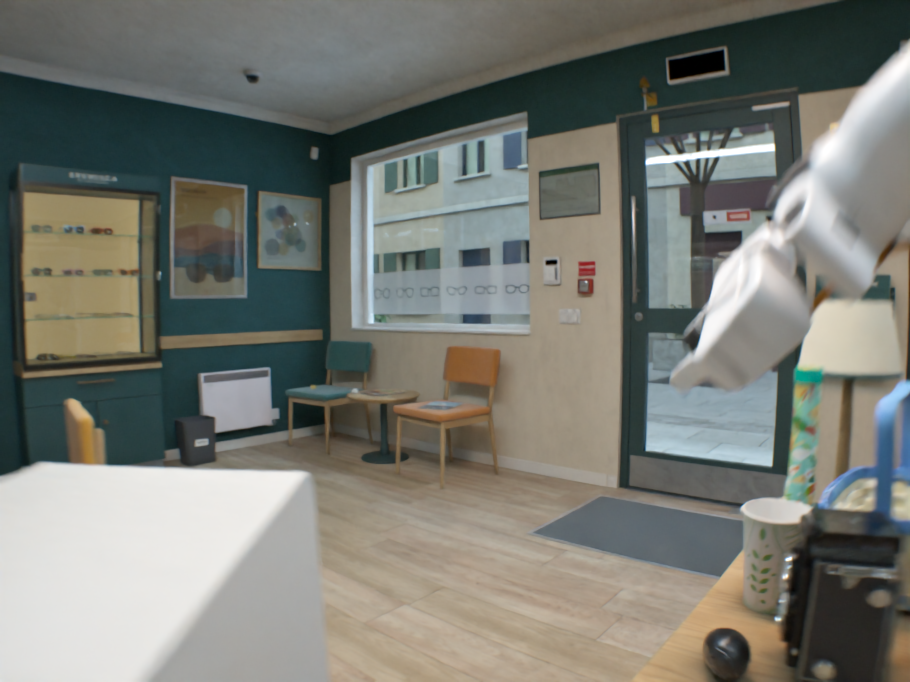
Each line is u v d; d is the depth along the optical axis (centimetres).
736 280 44.4
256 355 465.3
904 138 31.5
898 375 69.3
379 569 240.8
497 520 300.4
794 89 268.0
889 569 39.7
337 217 507.3
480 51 355.8
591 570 236.8
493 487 358.2
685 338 51.5
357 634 187.6
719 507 305.1
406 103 442.0
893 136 31.9
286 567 59.4
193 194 415.8
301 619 64.2
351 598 213.8
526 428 390.7
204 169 421.2
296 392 453.7
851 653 41.4
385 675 163.9
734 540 256.9
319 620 73.7
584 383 360.7
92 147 355.2
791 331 35.3
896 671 43.8
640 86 313.0
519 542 270.2
